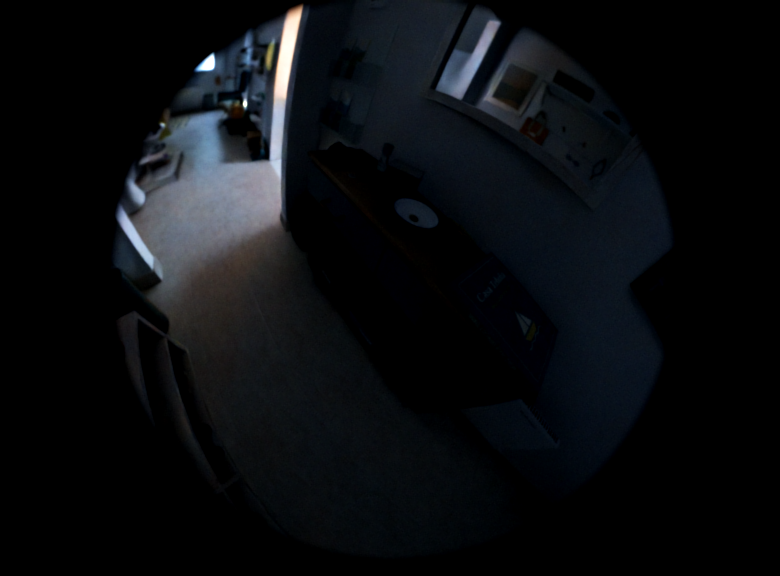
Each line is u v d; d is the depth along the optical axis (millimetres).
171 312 746
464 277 431
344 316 995
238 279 1057
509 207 476
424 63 427
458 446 891
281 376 858
